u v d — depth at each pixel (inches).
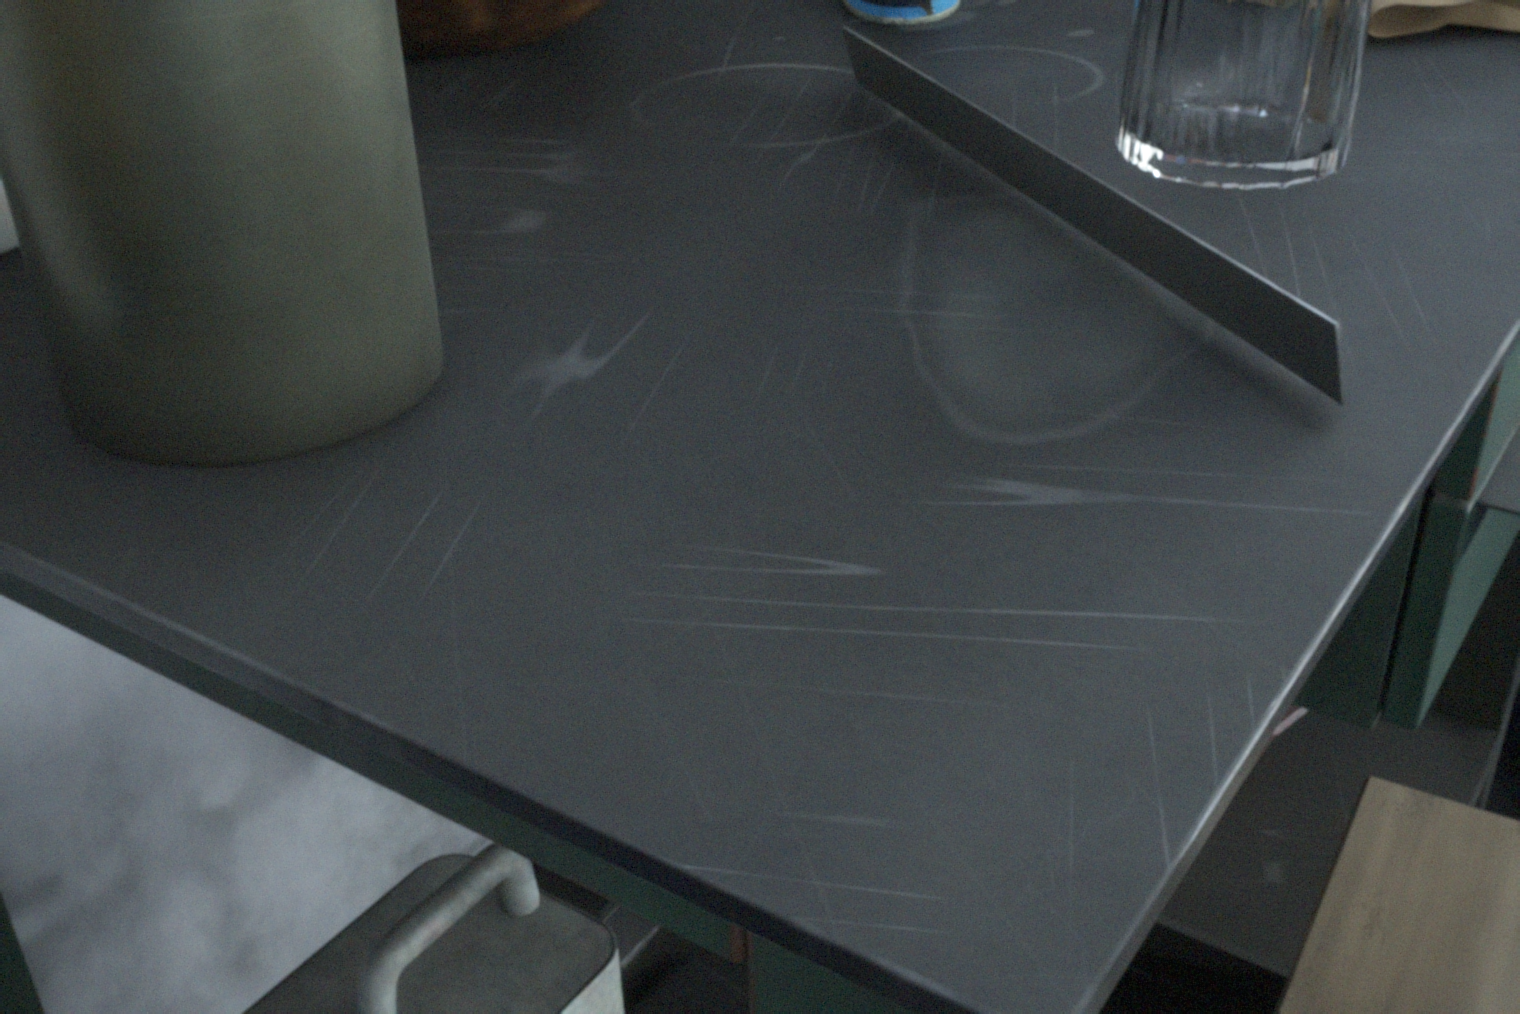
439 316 18.54
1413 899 18.99
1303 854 45.25
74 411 15.91
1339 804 47.00
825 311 18.45
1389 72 26.22
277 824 38.18
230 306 14.74
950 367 17.12
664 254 20.04
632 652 12.79
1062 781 11.36
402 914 31.22
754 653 12.75
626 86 26.40
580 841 11.21
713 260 19.84
